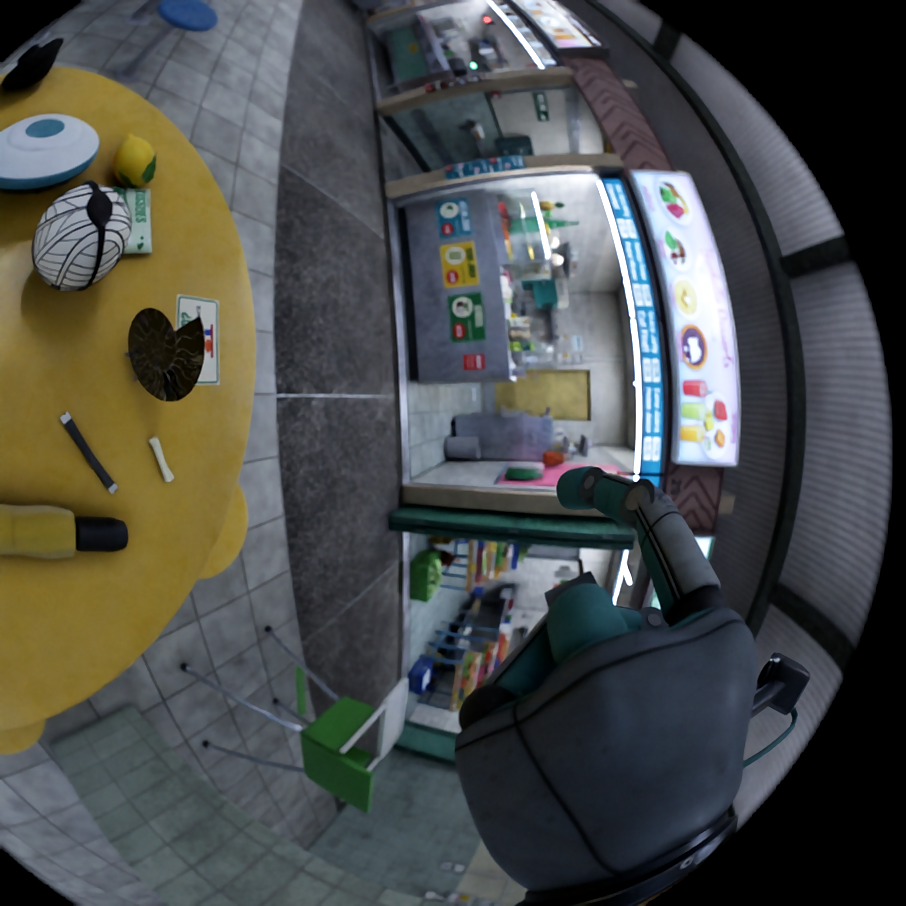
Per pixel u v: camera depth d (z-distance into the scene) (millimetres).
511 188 2219
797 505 828
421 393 3275
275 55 1114
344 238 2033
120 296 317
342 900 259
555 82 1456
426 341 2842
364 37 2048
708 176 1022
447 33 2114
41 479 252
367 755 1090
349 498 2208
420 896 1015
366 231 2283
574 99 1604
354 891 289
